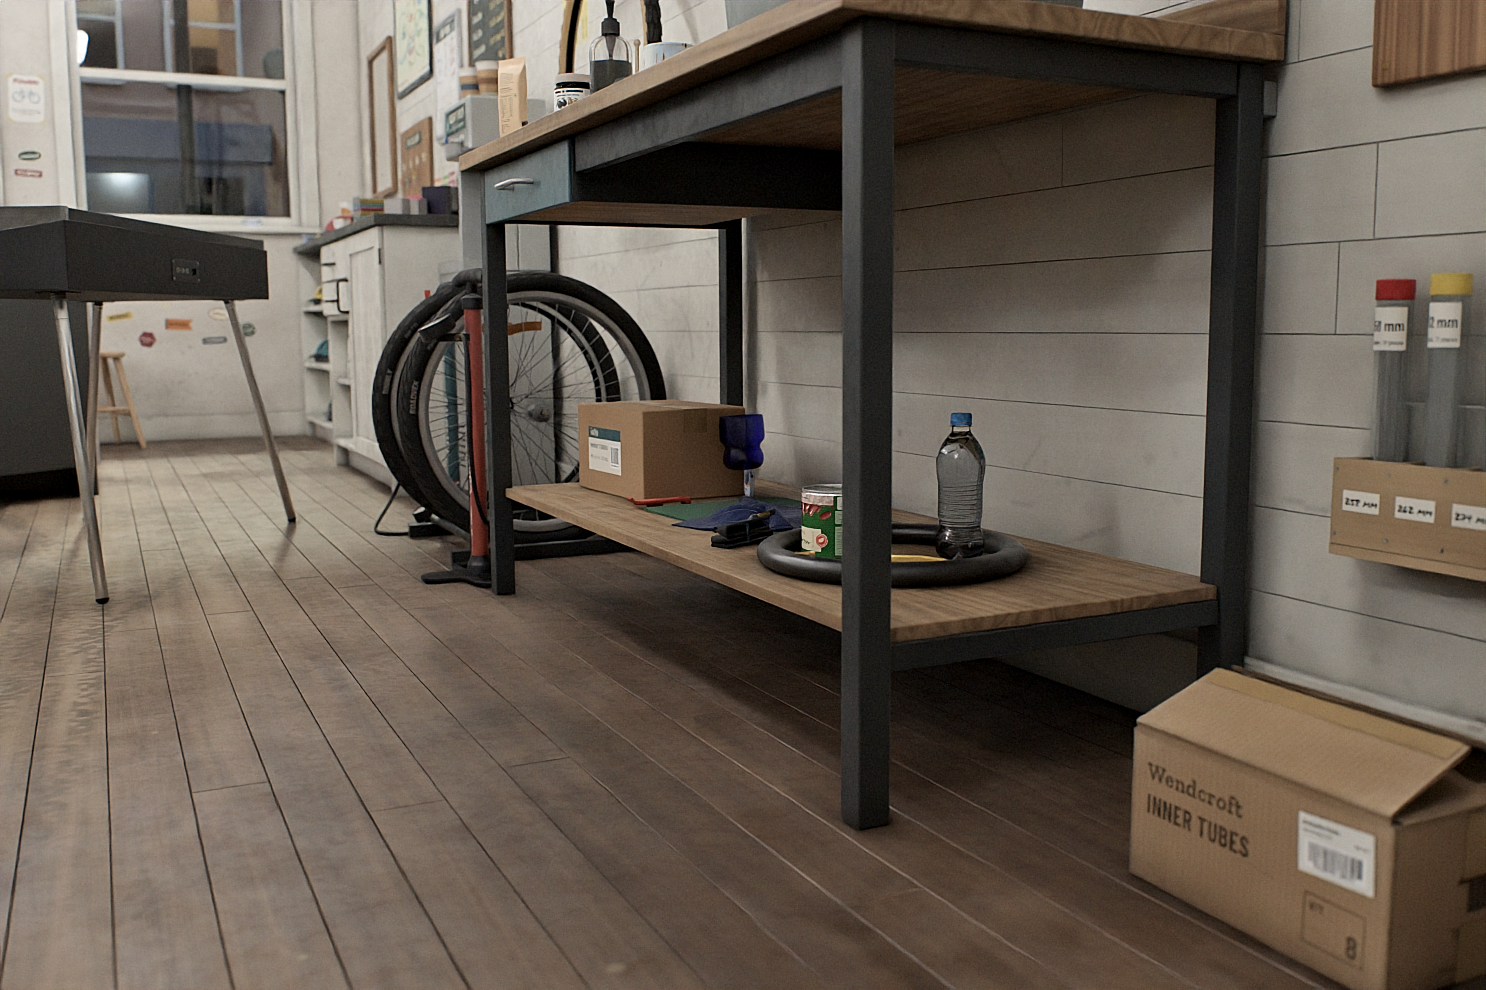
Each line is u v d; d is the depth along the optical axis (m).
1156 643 1.797
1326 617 1.557
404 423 2.998
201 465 5.285
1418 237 1.417
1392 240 1.446
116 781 1.584
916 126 2.058
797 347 2.693
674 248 3.225
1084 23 1.410
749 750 1.694
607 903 1.245
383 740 1.743
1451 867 1.050
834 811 1.479
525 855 1.360
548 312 3.459
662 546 1.951
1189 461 1.741
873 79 1.326
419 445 3.015
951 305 2.204
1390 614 1.478
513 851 1.370
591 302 3.172
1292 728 1.170
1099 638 1.546
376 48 6.150
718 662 2.139
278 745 1.722
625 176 2.171
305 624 2.429
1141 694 1.829
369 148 6.548
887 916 1.213
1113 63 1.464
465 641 2.290
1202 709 1.251
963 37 1.373
